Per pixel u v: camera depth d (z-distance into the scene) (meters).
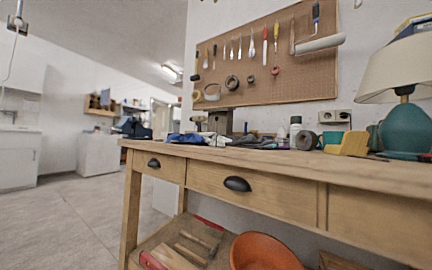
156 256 0.689
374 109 0.646
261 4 0.977
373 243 0.250
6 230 1.074
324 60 0.742
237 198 0.394
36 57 1.953
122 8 1.549
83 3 1.514
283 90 0.842
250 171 0.379
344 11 0.728
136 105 3.436
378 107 0.639
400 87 0.400
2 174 1.608
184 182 0.508
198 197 1.163
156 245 0.776
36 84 1.959
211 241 0.828
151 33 1.911
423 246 0.221
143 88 3.772
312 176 0.274
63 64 2.375
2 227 1.104
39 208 1.389
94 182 2.160
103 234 1.088
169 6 1.493
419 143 0.354
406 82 0.340
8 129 1.623
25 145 1.748
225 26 1.130
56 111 2.316
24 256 0.868
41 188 1.845
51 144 2.276
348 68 0.705
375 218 0.250
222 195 0.420
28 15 1.719
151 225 1.226
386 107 0.626
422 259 0.221
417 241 0.224
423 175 0.203
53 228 1.124
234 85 0.933
